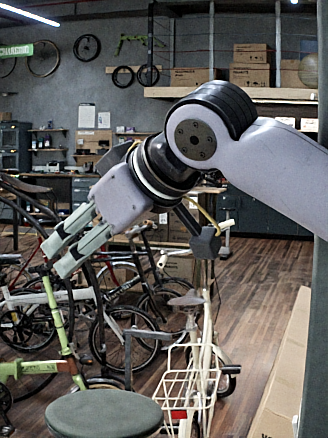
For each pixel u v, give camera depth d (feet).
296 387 5.865
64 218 35.351
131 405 5.764
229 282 21.531
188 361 11.976
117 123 33.731
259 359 13.873
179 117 1.669
